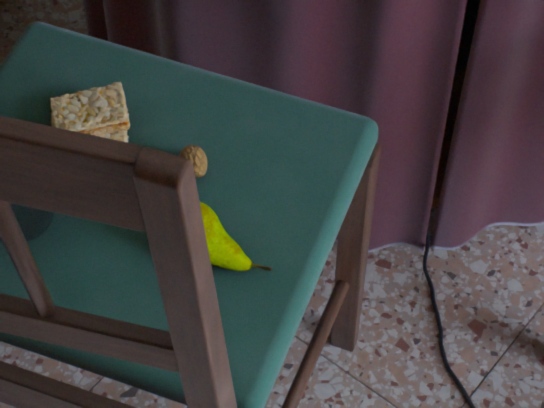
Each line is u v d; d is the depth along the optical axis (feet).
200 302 2.862
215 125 4.429
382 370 5.587
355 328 5.467
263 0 4.761
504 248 5.968
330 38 4.856
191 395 3.402
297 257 4.107
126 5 5.476
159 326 3.955
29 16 6.834
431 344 5.665
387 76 4.900
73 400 3.943
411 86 5.010
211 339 3.074
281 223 4.185
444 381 5.558
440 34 4.778
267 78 5.097
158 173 2.427
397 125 5.184
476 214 5.784
